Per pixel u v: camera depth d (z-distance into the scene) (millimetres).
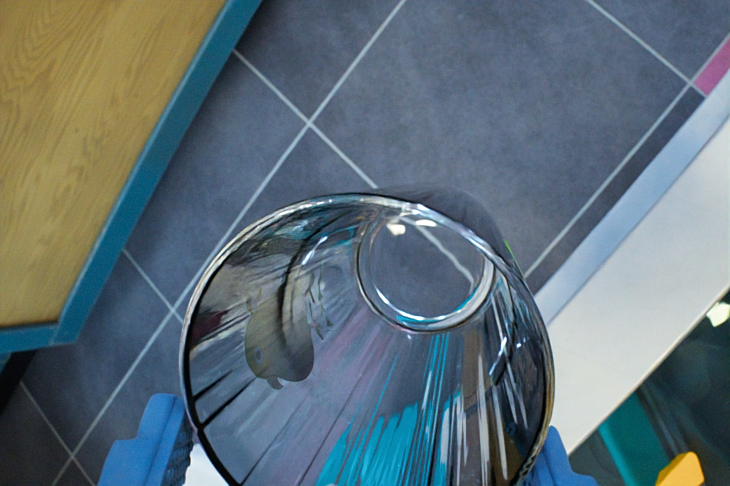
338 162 1618
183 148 1780
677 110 1343
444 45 1521
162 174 1806
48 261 1551
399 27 1559
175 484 196
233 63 1722
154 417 204
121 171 1563
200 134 1760
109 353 1885
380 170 1580
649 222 455
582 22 1409
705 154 440
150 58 1431
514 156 1468
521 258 1466
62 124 1361
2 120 1245
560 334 478
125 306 1860
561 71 1428
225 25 1513
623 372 462
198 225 1765
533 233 1456
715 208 439
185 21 1439
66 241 1559
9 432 2060
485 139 1491
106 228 1618
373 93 1584
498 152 1481
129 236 1851
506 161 1475
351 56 1603
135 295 1846
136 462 184
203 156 1757
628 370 461
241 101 1714
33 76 1242
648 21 1359
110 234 1638
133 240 1846
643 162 1371
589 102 1408
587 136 1411
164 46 1439
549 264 1444
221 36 1524
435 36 1528
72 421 1948
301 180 1654
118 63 1376
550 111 1439
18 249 1461
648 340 456
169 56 1466
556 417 479
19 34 1166
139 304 1841
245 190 1712
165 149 1609
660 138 1357
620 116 1386
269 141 1685
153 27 1387
